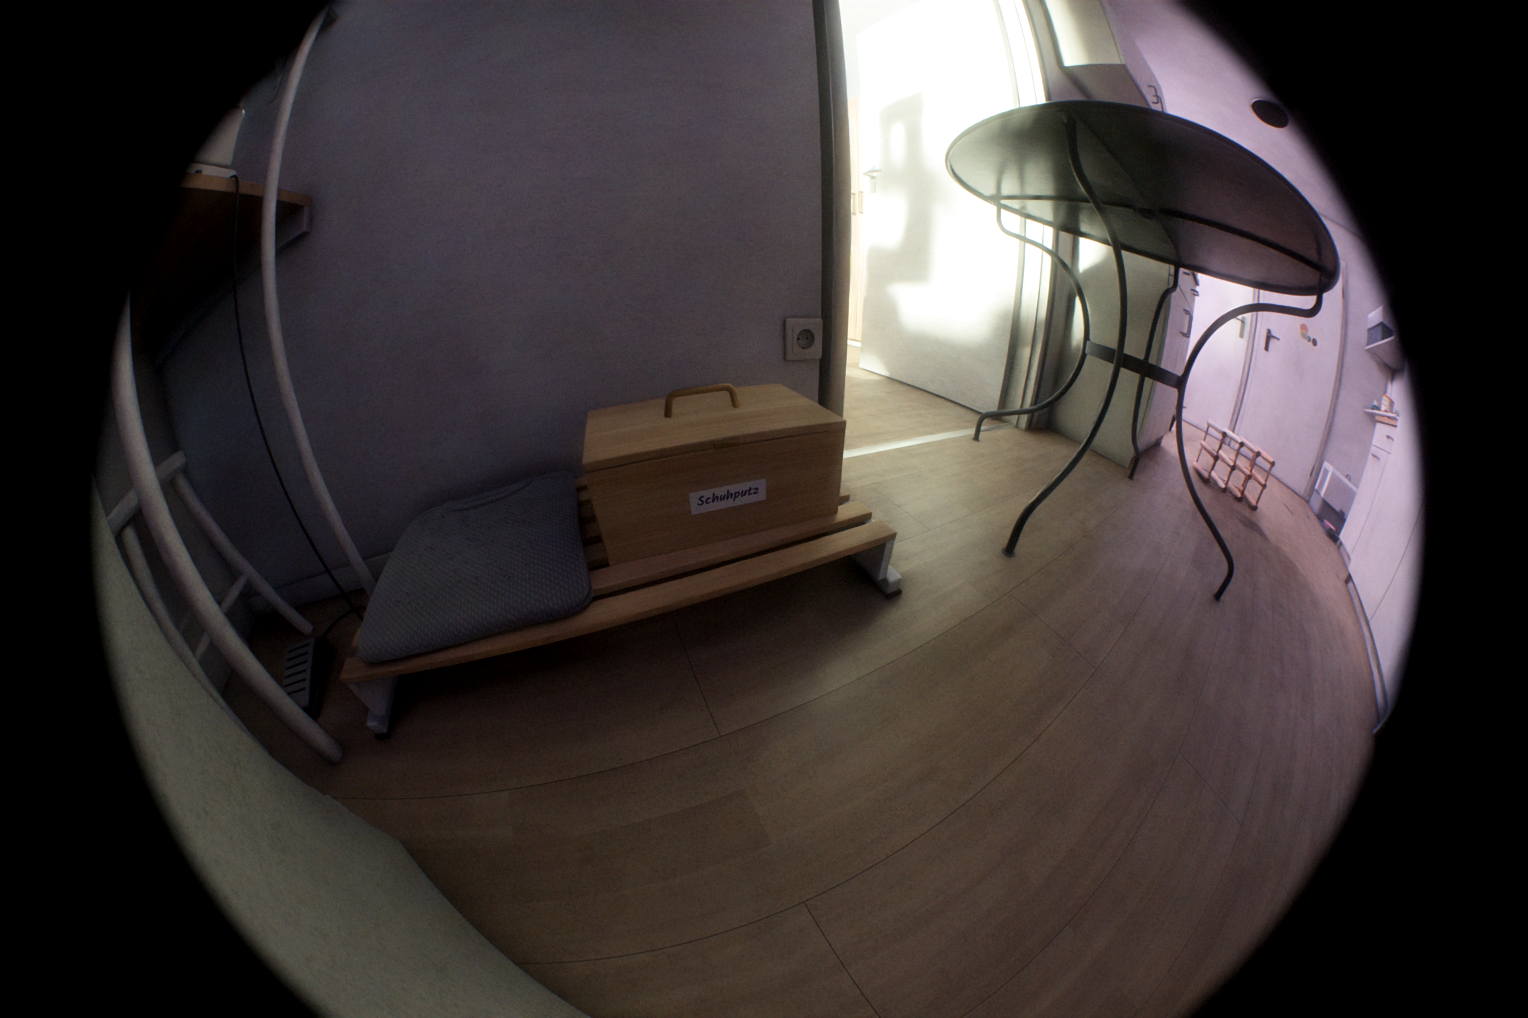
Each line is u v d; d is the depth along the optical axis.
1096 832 0.196
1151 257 0.561
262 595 0.280
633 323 0.556
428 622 0.298
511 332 0.478
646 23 0.246
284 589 0.395
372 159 0.196
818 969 0.155
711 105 0.389
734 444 0.398
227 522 0.263
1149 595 0.462
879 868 0.233
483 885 0.184
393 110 0.159
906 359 1.575
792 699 0.400
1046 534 0.641
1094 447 1.044
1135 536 0.614
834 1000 0.127
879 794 0.298
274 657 0.305
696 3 0.236
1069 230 0.711
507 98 0.257
